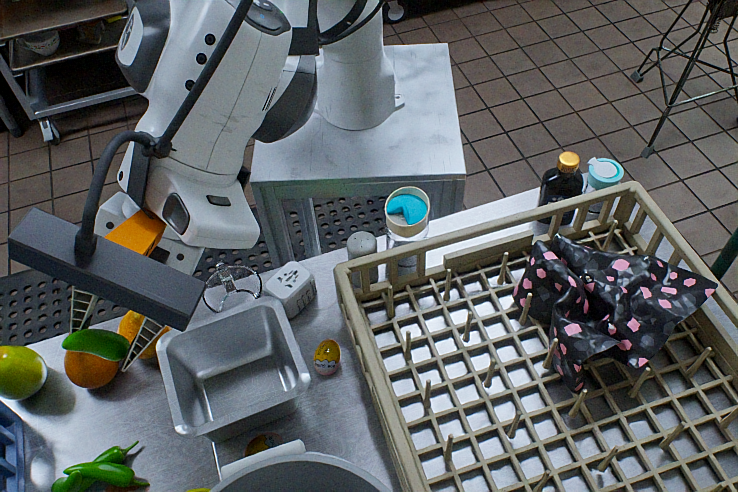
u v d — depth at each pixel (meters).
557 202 0.973
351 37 1.071
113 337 0.583
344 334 0.961
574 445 0.830
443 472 0.829
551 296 0.916
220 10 0.453
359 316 0.862
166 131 0.463
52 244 0.410
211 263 2.165
